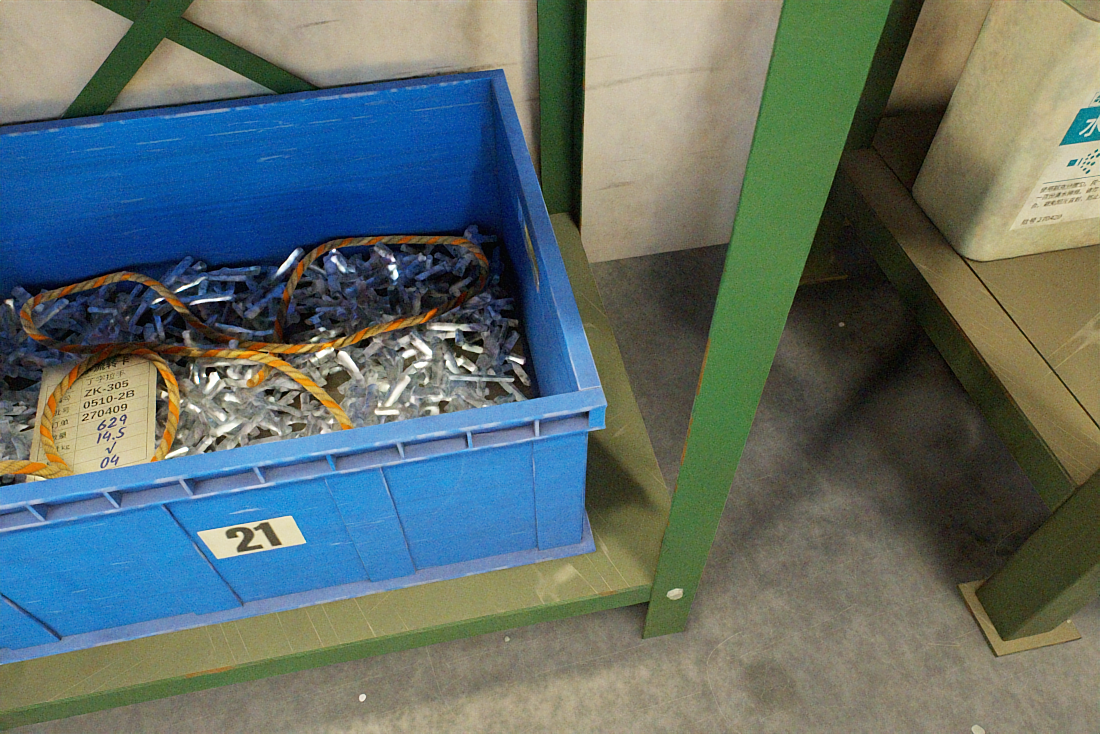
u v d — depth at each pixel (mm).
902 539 770
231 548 533
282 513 513
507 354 737
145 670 579
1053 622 675
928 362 916
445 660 699
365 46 752
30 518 453
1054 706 667
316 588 604
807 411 873
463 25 755
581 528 609
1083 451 598
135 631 586
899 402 879
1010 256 732
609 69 822
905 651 699
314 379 730
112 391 671
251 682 689
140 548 506
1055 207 690
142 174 723
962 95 698
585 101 846
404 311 739
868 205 797
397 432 460
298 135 724
